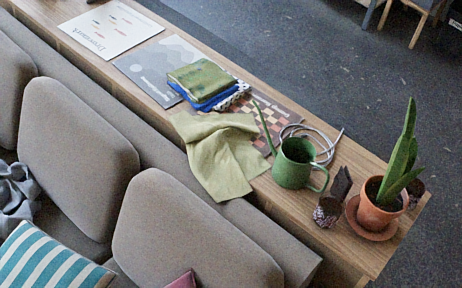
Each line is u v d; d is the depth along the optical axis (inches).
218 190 55.39
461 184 104.48
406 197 51.29
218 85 64.80
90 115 58.08
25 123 63.06
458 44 140.44
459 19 135.60
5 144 68.86
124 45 70.40
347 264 51.77
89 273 55.47
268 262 48.09
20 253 54.69
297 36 135.21
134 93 63.77
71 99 59.46
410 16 155.83
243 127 60.42
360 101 119.18
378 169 60.70
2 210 61.51
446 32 141.12
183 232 50.27
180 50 71.40
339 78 124.44
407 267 87.25
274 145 60.65
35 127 61.10
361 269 50.53
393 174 46.66
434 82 130.71
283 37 133.73
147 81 65.52
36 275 53.37
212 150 58.09
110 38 71.15
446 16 138.82
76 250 61.87
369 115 115.97
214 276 48.90
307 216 54.01
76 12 75.17
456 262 89.41
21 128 64.52
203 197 54.77
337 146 62.47
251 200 57.79
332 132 64.16
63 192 61.13
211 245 48.71
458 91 129.80
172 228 50.94
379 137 111.03
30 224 59.50
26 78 63.26
